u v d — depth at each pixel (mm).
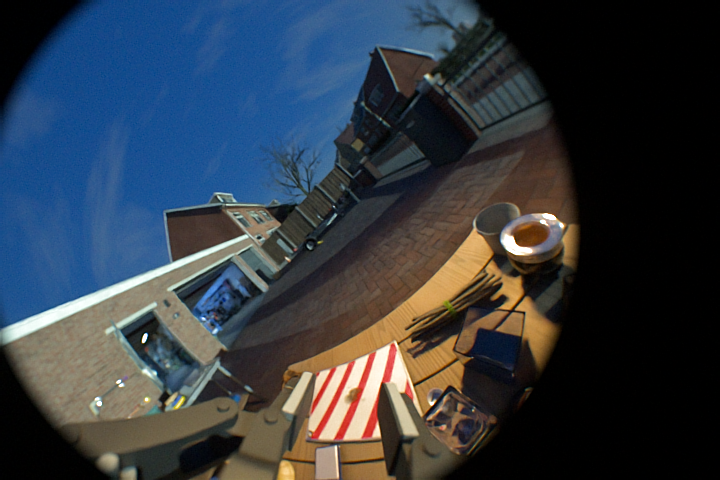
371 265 1565
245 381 1324
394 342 243
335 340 1059
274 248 8072
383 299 1009
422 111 1133
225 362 2266
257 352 1860
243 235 8023
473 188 726
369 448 84
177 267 3653
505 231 102
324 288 2133
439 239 867
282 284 4681
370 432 108
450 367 108
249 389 879
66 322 895
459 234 692
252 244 8085
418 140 1485
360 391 197
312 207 7253
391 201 2387
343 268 2152
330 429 152
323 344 1123
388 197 2668
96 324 1290
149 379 1341
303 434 170
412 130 1454
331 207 6991
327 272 2558
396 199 2237
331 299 1712
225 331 5028
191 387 718
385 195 2921
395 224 1724
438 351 147
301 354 1205
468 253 215
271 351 1637
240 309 7020
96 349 1050
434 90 932
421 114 1147
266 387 1037
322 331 1306
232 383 1431
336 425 155
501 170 473
